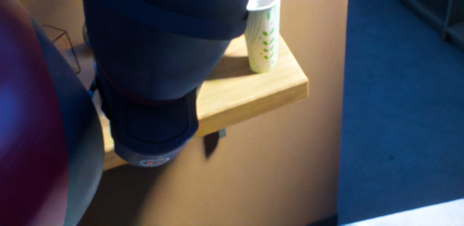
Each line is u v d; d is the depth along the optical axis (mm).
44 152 272
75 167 295
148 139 252
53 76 299
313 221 1428
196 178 1164
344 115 1940
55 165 278
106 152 608
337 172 1331
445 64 2087
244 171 1205
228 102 644
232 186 1223
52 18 826
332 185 1357
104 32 188
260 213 1323
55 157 279
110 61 206
